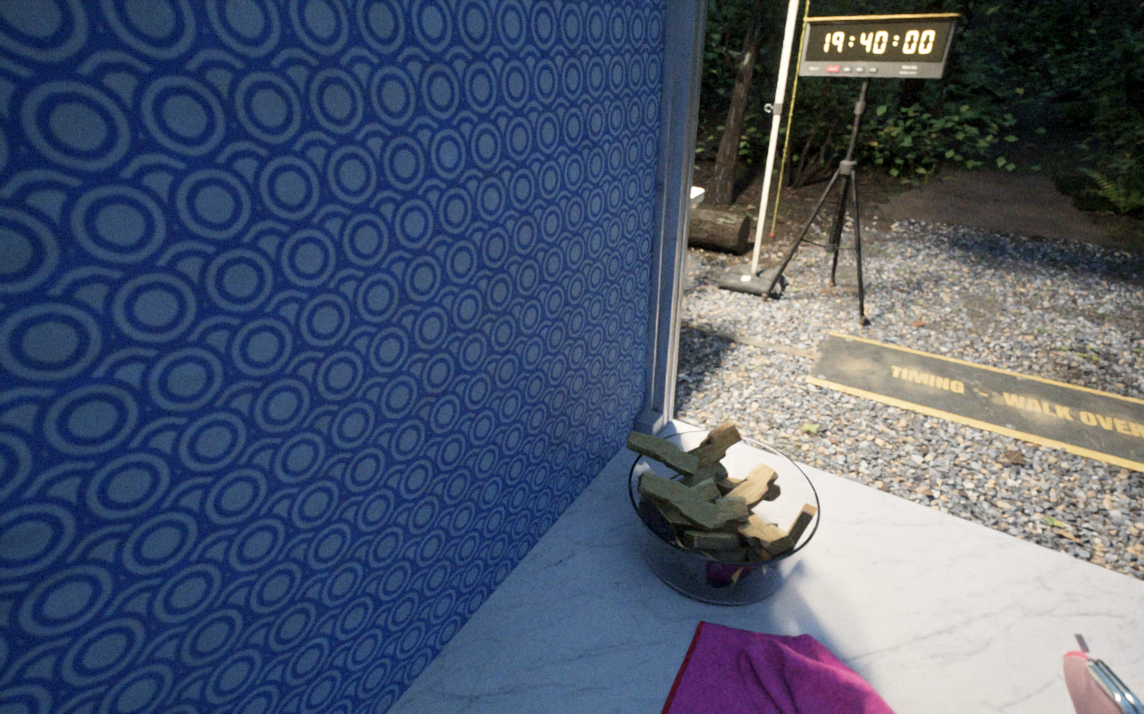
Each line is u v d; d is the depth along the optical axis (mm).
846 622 647
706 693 576
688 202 798
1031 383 2371
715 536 659
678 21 684
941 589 685
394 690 566
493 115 476
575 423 760
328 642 470
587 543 753
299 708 461
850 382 2392
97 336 279
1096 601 668
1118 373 2460
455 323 502
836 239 3120
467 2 421
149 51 268
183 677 366
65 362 271
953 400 2265
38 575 284
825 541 752
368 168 386
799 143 5786
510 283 556
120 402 295
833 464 1938
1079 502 1779
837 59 2578
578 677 594
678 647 623
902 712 560
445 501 557
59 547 288
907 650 617
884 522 781
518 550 714
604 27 580
